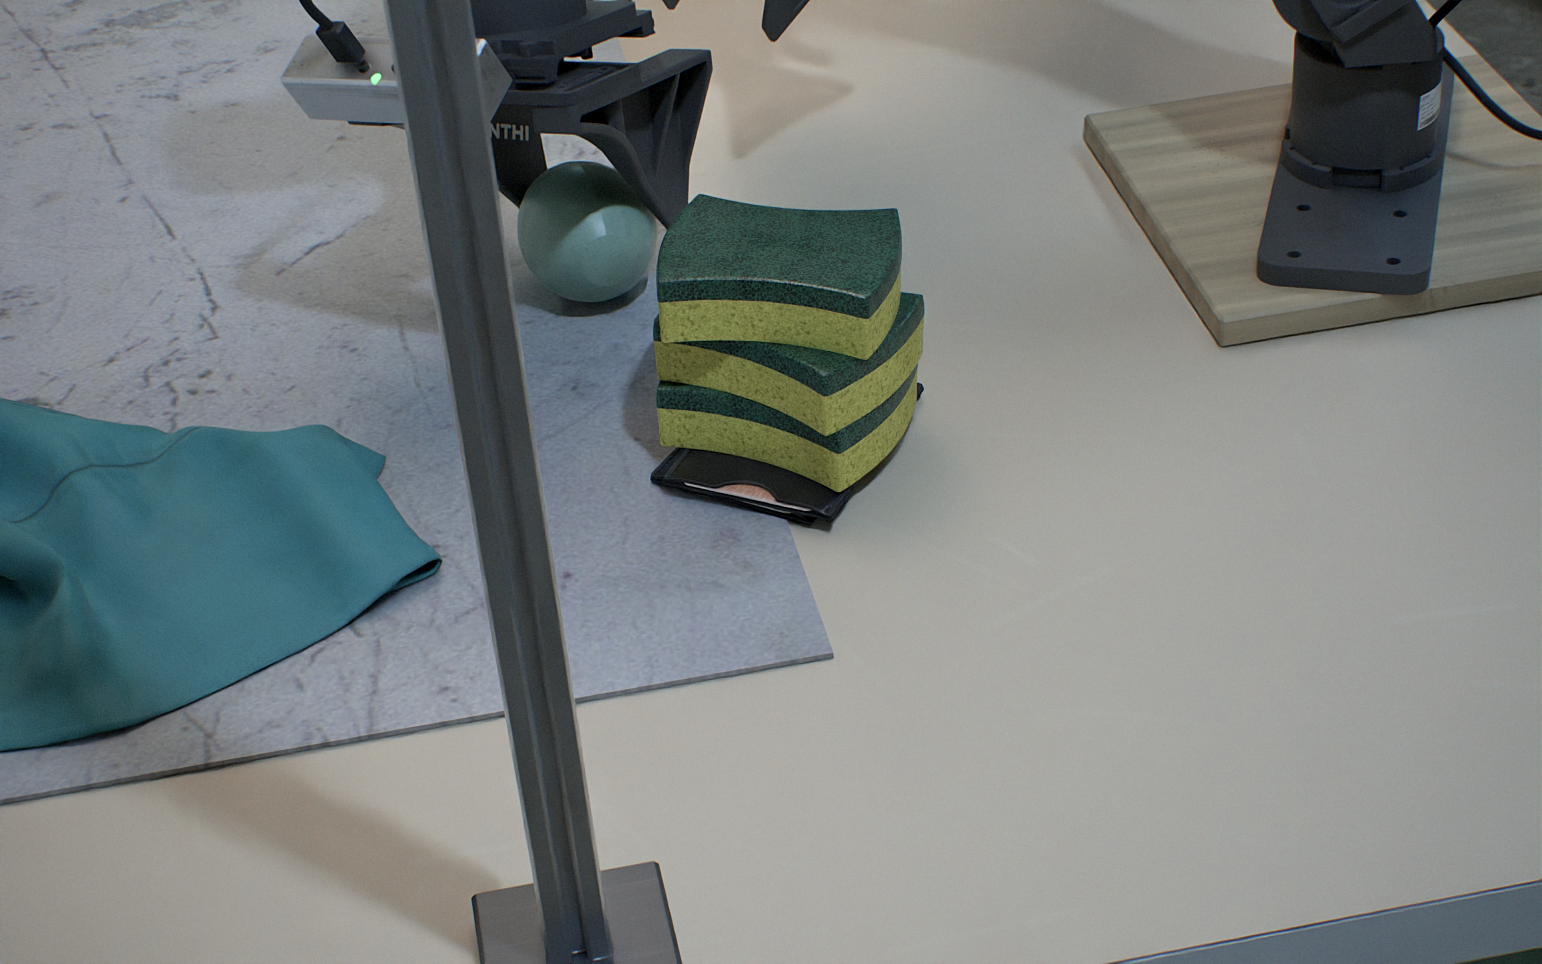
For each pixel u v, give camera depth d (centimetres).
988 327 109.8
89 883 85.6
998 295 111.9
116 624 96.3
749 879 83.5
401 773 89.0
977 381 106.4
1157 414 103.5
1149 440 102.1
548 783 75.7
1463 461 99.4
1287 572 94.5
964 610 94.1
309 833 86.8
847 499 100.3
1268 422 102.5
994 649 92.1
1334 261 107.4
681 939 81.5
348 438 105.9
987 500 99.6
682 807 86.5
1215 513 97.8
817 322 96.5
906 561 96.8
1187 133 119.6
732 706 90.6
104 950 82.9
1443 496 97.6
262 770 89.6
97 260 119.8
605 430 105.0
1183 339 107.9
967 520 98.6
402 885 84.4
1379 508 97.3
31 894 85.3
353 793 88.3
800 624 93.7
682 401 100.4
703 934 81.6
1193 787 85.5
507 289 65.7
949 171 121.3
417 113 62.6
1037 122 124.7
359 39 101.4
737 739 89.1
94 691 92.0
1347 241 108.7
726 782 87.4
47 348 113.6
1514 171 114.5
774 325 97.2
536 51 102.6
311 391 109.1
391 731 90.5
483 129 63.1
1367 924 80.5
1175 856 82.9
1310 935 80.3
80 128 131.2
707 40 134.9
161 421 108.0
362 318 113.7
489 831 86.2
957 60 130.8
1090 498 99.2
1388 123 110.3
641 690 91.6
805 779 87.2
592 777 88.1
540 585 71.1
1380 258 107.4
